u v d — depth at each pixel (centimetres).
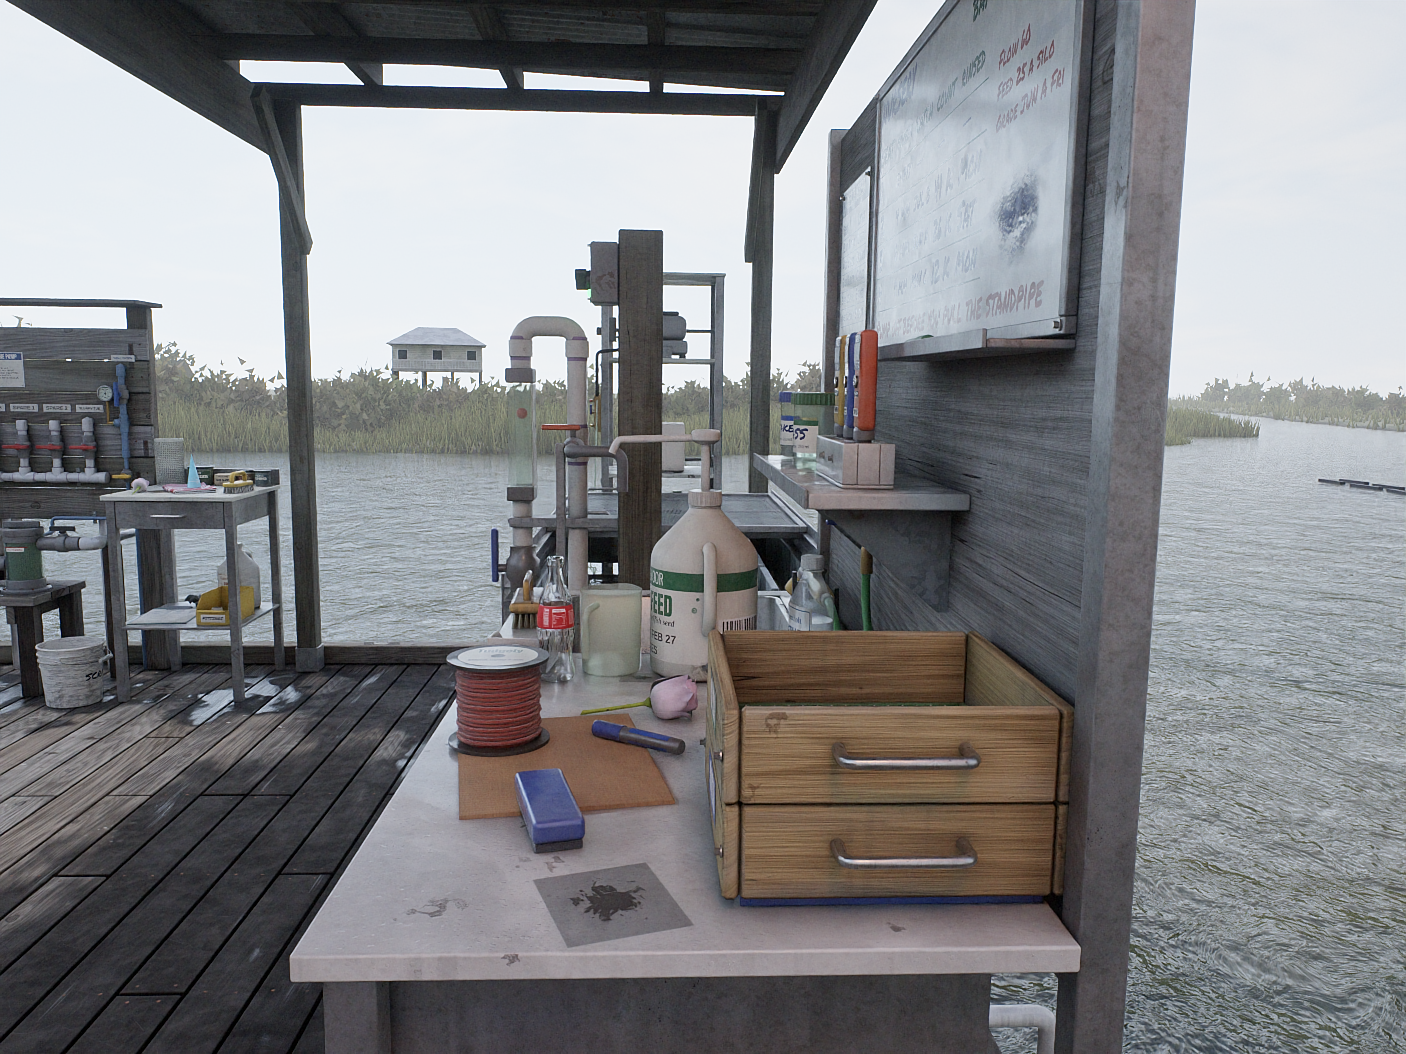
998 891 87.4
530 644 156.9
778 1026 88.7
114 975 243.4
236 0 412.6
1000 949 82.2
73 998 234.2
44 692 441.1
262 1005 232.4
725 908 87.8
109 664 498.8
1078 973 83.9
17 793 348.9
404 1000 86.9
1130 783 81.9
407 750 394.3
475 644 517.1
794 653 111.2
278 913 272.6
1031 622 100.5
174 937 260.3
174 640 496.2
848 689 112.0
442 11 414.2
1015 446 105.3
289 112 465.5
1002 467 109.3
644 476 224.0
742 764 85.1
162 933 262.1
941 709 85.3
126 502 438.0
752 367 489.6
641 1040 88.3
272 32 450.0
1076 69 87.3
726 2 349.2
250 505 465.7
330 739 405.3
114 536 439.6
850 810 85.8
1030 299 98.8
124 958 250.6
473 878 92.5
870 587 176.5
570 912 86.8
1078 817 83.9
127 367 478.0
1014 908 88.4
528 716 123.6
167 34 364.0
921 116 140.4
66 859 301.6
